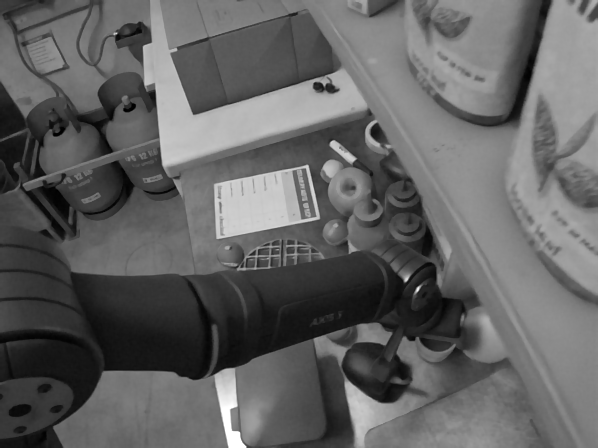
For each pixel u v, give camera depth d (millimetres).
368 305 438
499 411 627
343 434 660
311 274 396
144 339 267
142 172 1935
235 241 897
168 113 1164
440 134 383
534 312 279
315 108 1103
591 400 240
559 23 223
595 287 261
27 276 214
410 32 401
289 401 616
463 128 384
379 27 492
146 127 1813
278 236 892
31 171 1806
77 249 2023
